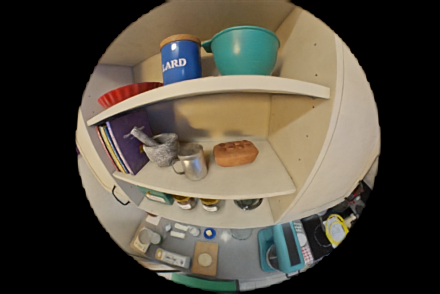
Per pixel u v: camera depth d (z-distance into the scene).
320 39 0.077
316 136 0.150
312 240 0.418
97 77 0.141
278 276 0.484
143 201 0.374
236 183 0.246
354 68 0.062
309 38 0.098
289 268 0.188
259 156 0.346
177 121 0.436
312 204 0.251
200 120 0.432
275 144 0.363
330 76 0.092
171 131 0.461
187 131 0.458
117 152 0.218
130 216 0.533
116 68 0.213
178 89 0.117
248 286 0.432
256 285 0.430
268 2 0.084
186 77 0.191
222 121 0.431
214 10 0.121
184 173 0.263
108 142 0.192
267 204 0.385
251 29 0.110
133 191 0.337
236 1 0.093
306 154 0.181
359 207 0.409
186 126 0.447
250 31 0.112
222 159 0.284
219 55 0.162
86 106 0.128
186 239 0.566
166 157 0.276
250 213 0.357
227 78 0.110
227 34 0.124
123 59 0.201
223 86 0.115
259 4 0.096
